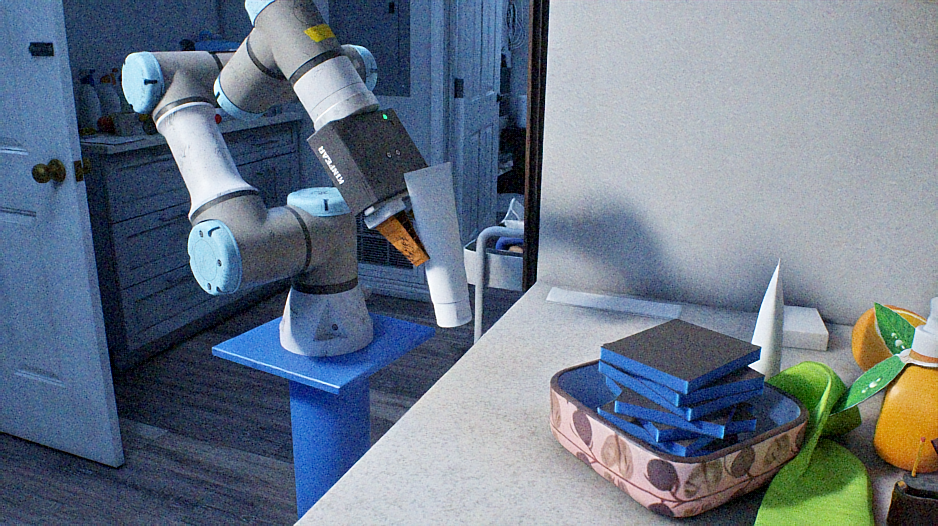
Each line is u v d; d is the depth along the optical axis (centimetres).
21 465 228.5
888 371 69.8
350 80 72.3
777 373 82.3
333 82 71.5
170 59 91.6
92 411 223.5
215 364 300.8
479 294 145.5
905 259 102.2
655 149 110.7
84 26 301.1
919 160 98.2
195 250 88.5
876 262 103.7
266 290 375.1
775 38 100.7
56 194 203.6
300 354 99.1
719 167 108.1
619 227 116.0
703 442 67.1
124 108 310.8
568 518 63.5
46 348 223.6
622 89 110.1
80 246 205.7
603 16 108.2
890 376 69.0
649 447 62.0
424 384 288.2
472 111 372.9
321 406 101.7
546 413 80.9
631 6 106.4
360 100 71.9
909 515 60.9
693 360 67.3
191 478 224.9
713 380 65.9
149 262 290.6
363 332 101.1
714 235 111.0
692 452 66.1
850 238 104.1
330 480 105.3
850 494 65.0
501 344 98.3
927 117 96.5
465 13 341.6
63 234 206.9
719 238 110.8
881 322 84.5
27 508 208.3
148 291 291.1
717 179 108.6
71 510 208.2
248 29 370.4
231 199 88.2
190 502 213.5
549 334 101.8
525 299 114.7
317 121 72.5
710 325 106.0
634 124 110.9
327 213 94.9
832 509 62.6
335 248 96.6
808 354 97.0
